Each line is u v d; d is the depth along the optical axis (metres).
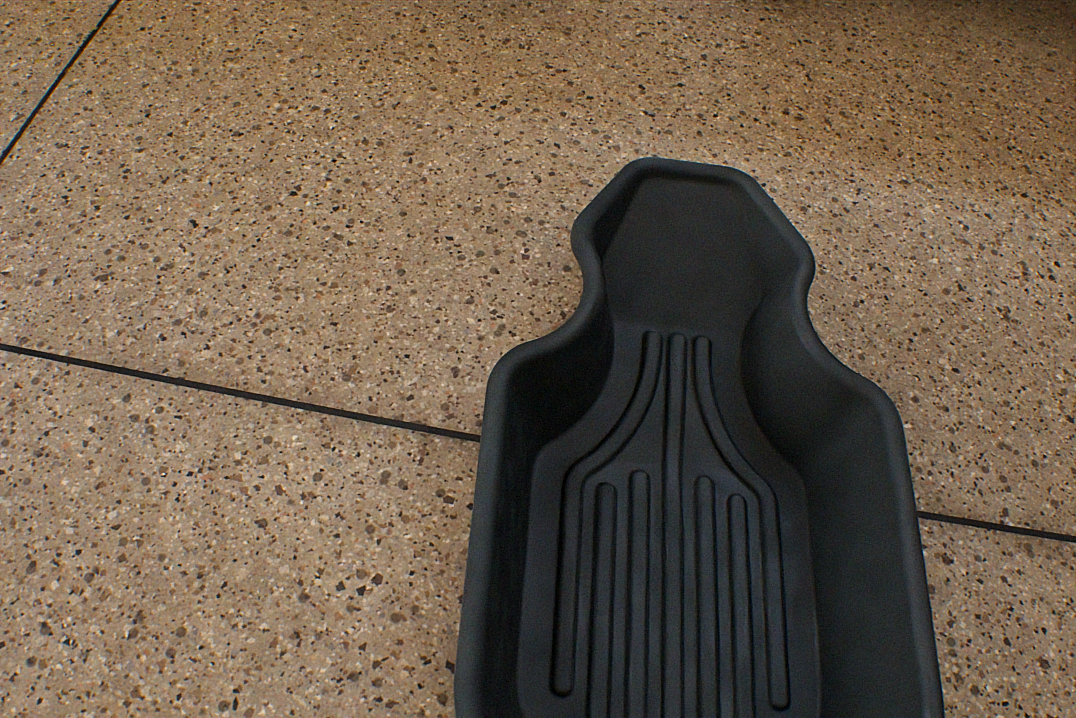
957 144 0.664
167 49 0.647
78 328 0.503
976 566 0.467
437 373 0.507
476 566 0.367
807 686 0.422
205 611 0.420
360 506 0.458
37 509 0.439
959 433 0.514
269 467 0.466
